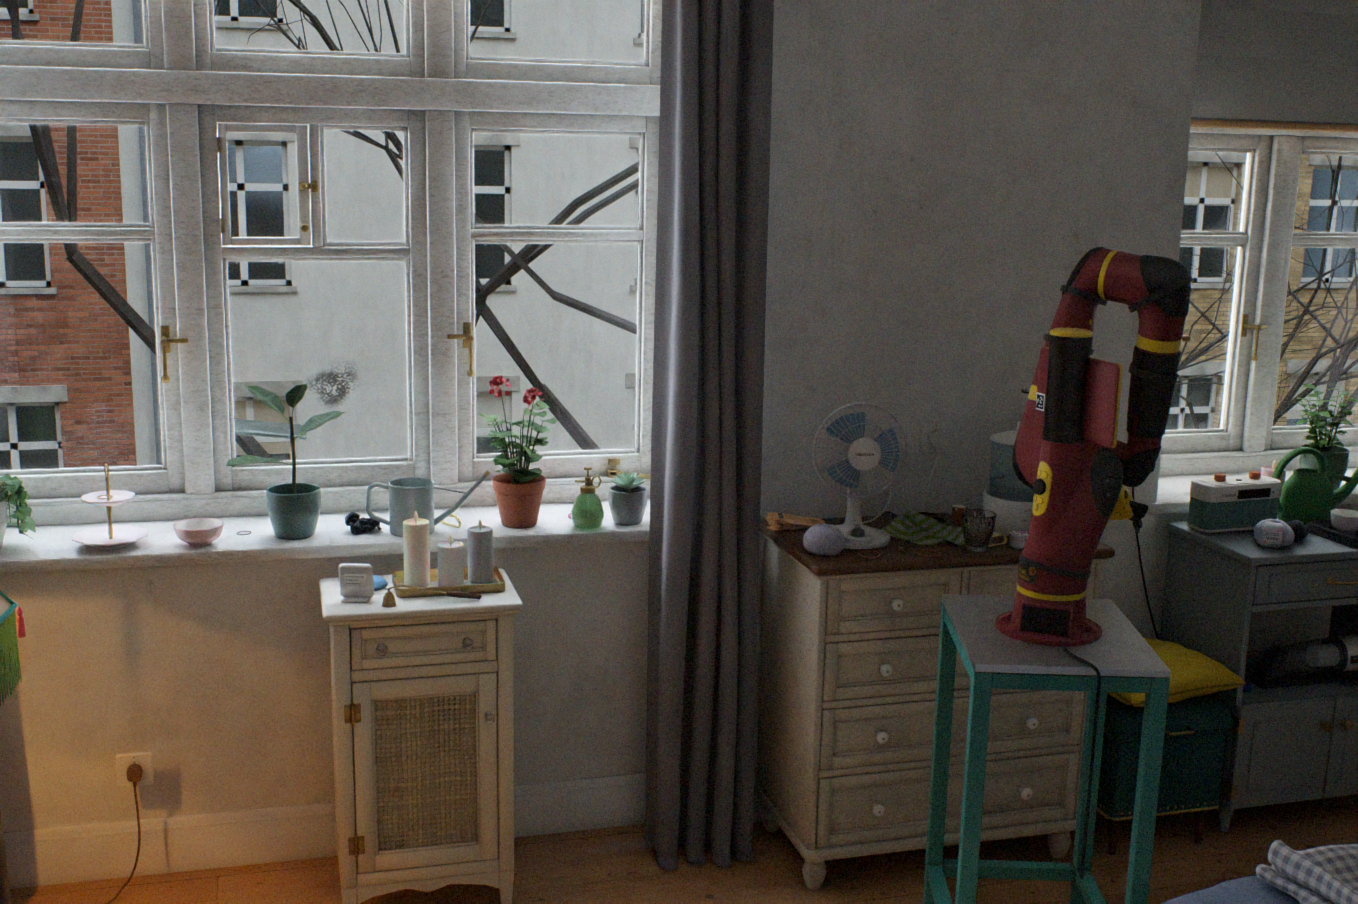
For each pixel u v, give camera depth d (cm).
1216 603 383.6
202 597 343.5
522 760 374.2
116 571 336.9
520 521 359.9
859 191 360.2
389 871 331.5
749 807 365.1
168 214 349.7
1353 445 458.0
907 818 353.5
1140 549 404.5
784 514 363.0
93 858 347.6
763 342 342.9
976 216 370.1
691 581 361.1
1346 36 414.6
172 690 346.2
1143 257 291.2
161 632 342.6
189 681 346.8
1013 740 356.2
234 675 349.5
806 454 371.2
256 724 353.4
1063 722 360.0
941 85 360.2
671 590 349.7
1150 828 276.3
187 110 343.5
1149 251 385.7
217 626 345.9
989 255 373.4
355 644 318.1
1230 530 390.5
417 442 377.6
